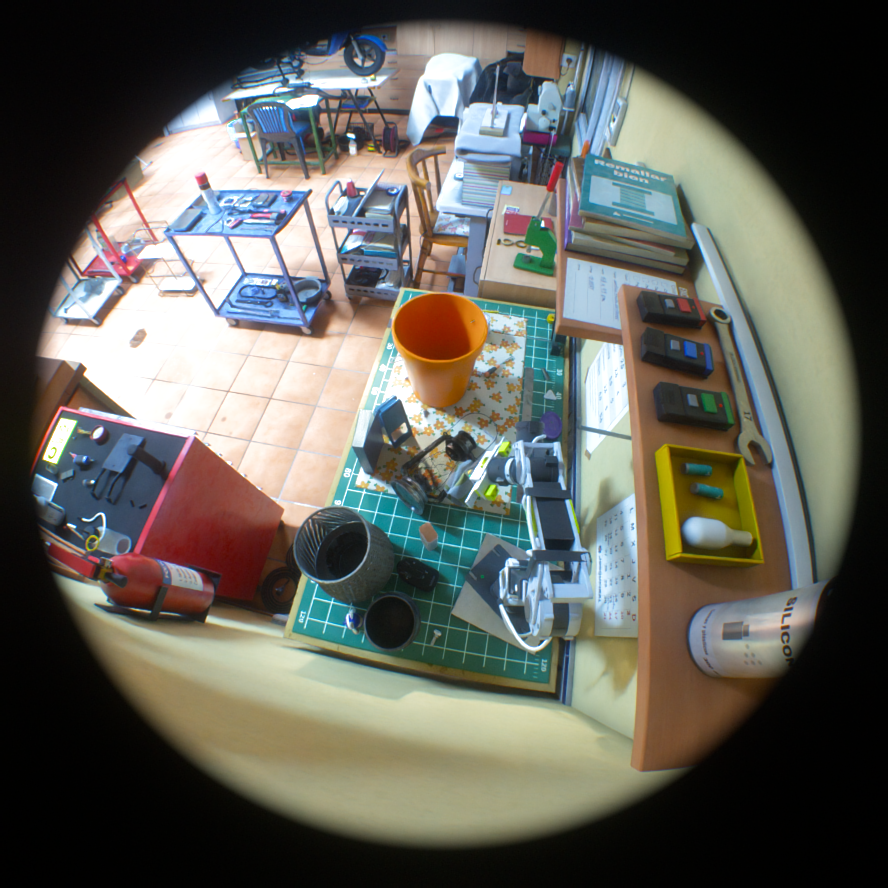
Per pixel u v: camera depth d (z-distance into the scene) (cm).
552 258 134.6
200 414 215.4
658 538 29.0
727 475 31.5
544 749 41.4
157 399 220.2
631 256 57.7
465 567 94.0
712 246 48.3
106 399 138.3
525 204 164.6
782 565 27.7
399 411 102.8
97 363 234.6
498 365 124.3
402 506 101.4
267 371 231.8
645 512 30.1
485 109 185.5
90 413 114.3
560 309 52.7
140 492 97.5
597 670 68.4
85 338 247.0
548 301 140.3
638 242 55.5
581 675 75.3
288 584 171.1
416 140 393.5
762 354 39.4
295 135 317.4
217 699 34.6
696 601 26.6
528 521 56.1
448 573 93.2
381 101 430.7
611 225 54.7
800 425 32.7
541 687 81.0
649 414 34.8
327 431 211.7
